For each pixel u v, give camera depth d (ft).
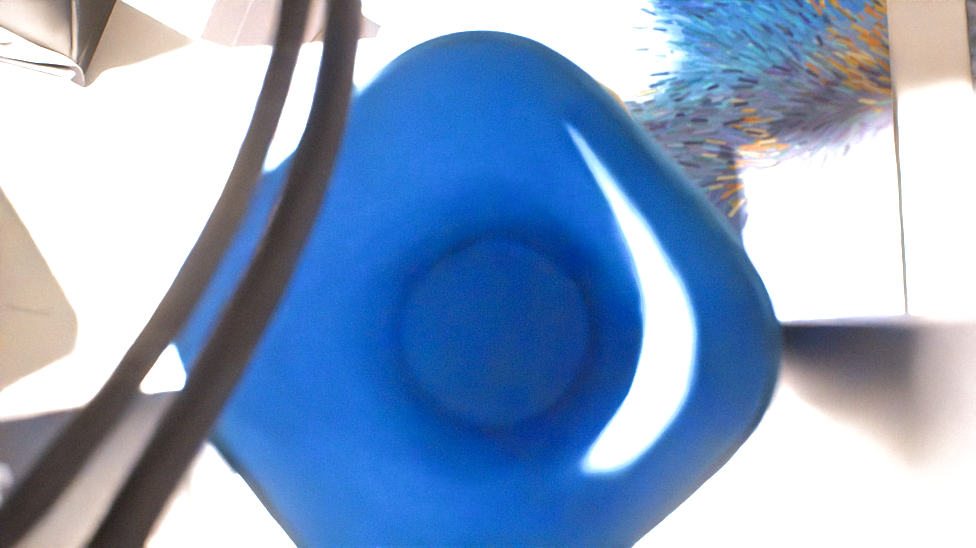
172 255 1.184
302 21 0.241
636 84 1.059
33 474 0.180
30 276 1.235
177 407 0.217
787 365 0.289
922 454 0.199
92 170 1.250
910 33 1.002
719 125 1.021
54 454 0.183
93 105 1.277
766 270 0.970
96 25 1.284
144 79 1.264
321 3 0.722
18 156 1.290
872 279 0.940
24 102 1.311
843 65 1.001
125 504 0.202
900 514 0.214
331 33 0.266
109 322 1.185
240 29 0.624
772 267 0.969
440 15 1.150
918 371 0.197
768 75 1.020
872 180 0.964
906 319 0.203
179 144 1.223
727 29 1.046
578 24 1.097
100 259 1.212
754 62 1.028
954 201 0.949
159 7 0.589
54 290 1.219
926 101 0.980
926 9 1.004
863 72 0.993
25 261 1.243
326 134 0.257
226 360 0.225
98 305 1.195
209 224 0.216
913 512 0.207
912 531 0.209
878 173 0.964
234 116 1.210
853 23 1.009
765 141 1.003
